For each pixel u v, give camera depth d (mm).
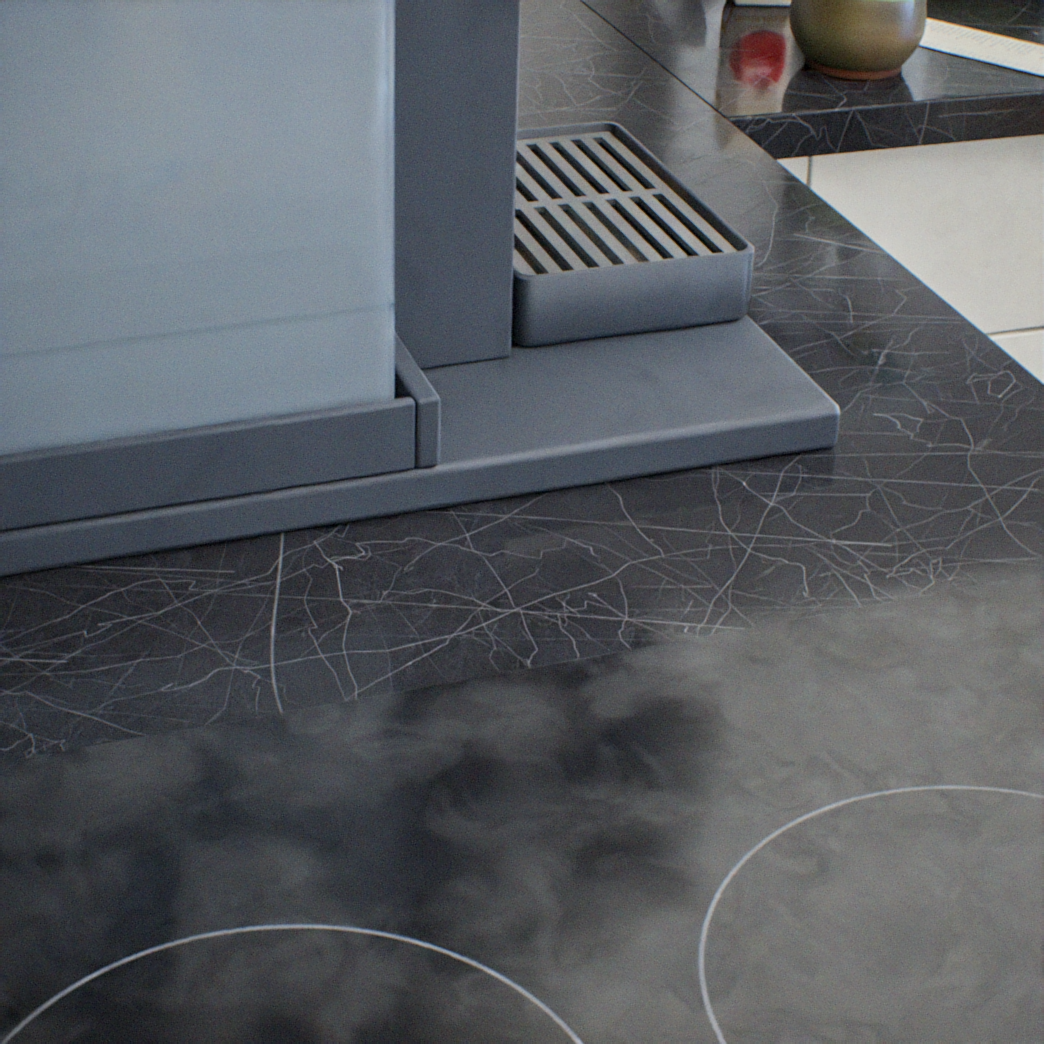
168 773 667
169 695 710
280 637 742
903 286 1016
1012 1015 583
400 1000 583
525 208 955
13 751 680
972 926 615
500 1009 581
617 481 844
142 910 611
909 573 791
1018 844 648
